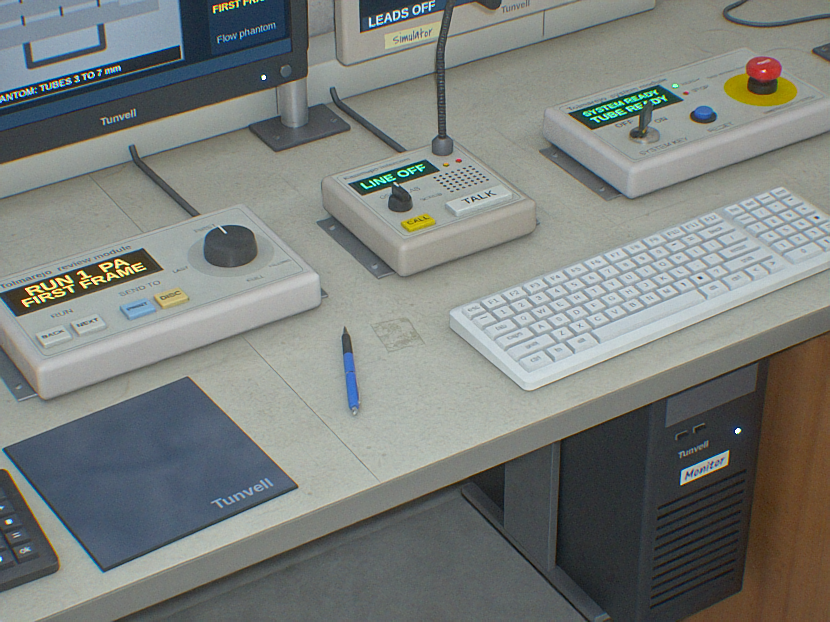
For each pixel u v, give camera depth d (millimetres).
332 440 1689
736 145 2072
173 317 1775
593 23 2390
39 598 1520
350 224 1964
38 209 2030
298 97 2145
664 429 2076
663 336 1820
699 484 2161
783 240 1924
